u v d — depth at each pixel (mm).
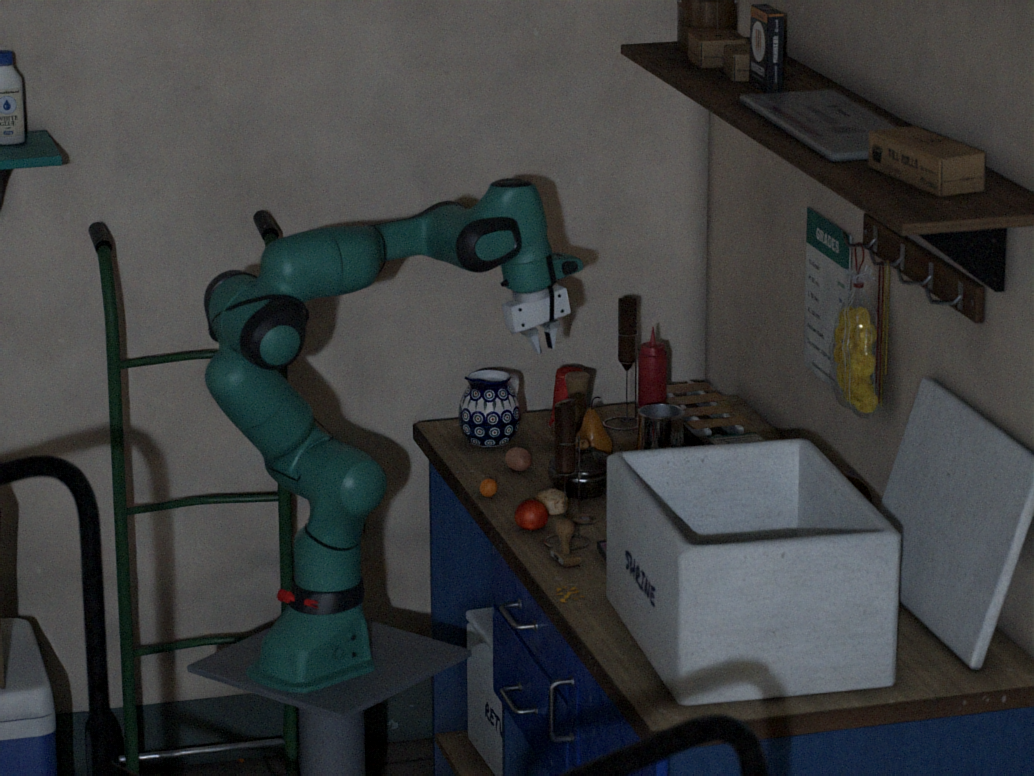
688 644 4488
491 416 5621
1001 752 4604
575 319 6041
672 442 5454
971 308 4774
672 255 6055
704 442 5623
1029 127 4546
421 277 5930
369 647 5079
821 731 4511
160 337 5827
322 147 5801
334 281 4807
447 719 5980
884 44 5072
